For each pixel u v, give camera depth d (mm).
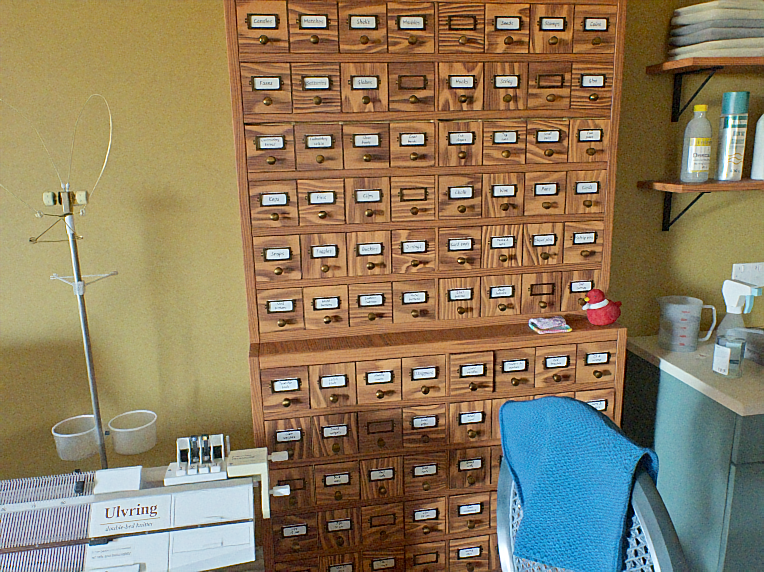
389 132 1438
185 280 1604
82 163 1498
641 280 1836
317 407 1451
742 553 1505
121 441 1672
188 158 1538
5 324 1552
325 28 1356
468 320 1578
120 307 1591
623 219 1781
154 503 1150
